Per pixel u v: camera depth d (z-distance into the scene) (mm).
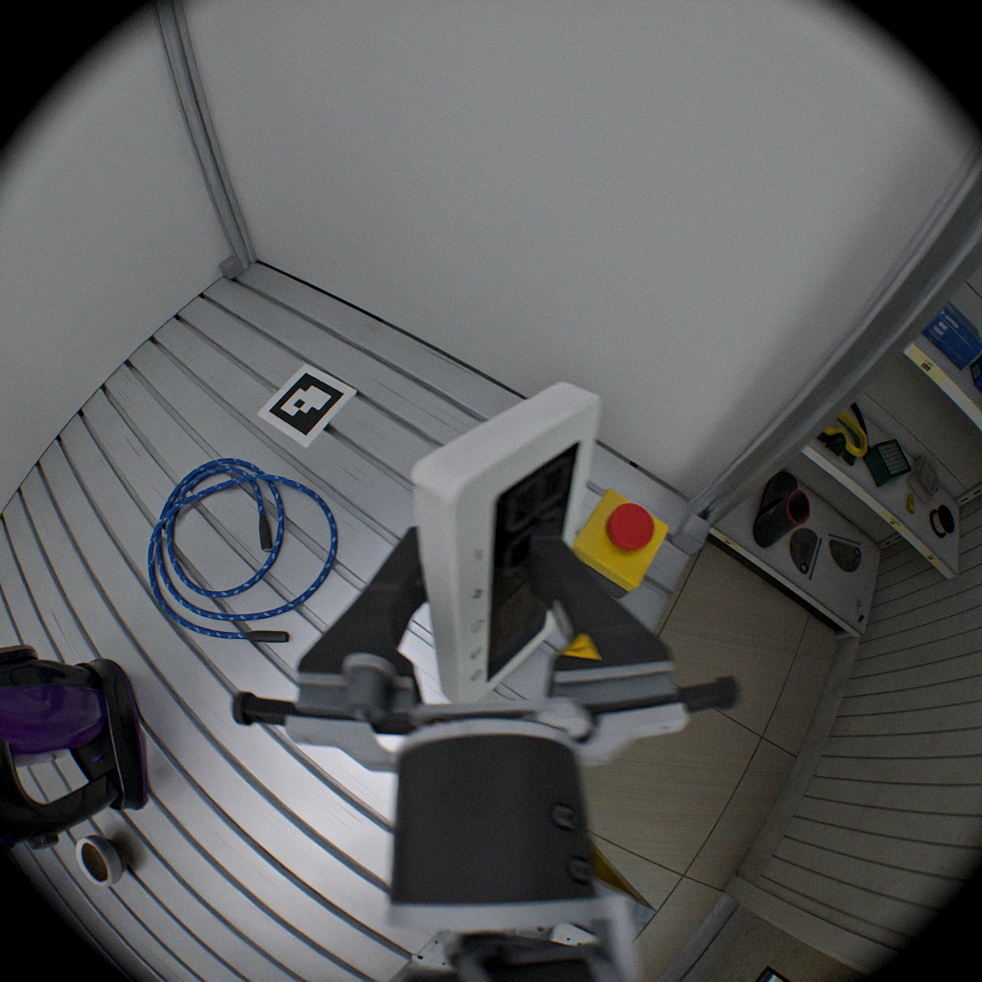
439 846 80
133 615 361
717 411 346
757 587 1207
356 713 117
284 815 302
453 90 234
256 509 424
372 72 242
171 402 477
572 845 85
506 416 167
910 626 837
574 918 68
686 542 417
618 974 59
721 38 125
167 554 394
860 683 921
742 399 319
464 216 338
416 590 183
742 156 178
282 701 131
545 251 325
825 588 1067
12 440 369
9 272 259
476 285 402
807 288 216
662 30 137
